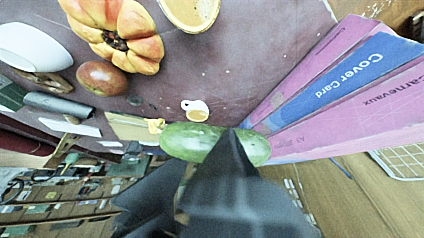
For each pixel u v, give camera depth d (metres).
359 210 0.902
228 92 0.250
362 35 0.112
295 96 0.188
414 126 0.074
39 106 0.190
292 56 0.179
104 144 0.524
